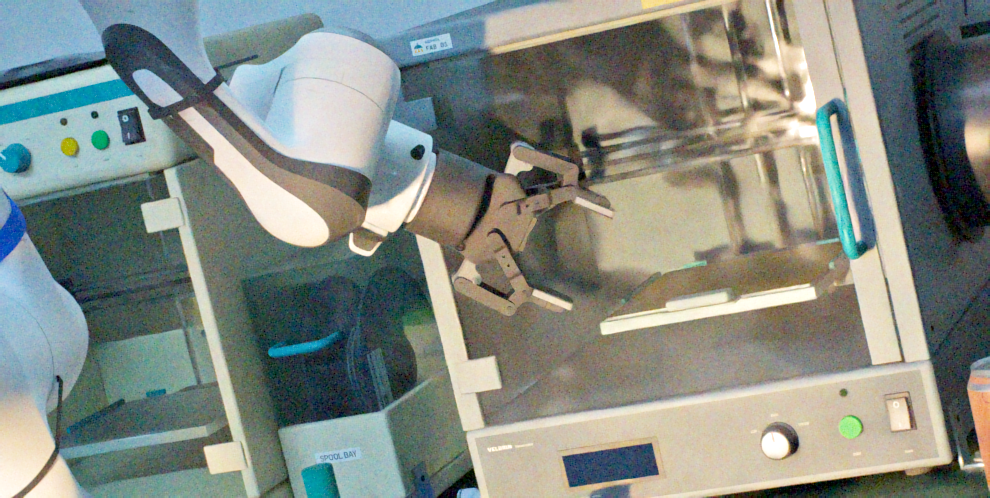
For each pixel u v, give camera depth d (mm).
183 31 1818
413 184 2020
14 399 1617
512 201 2063
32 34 2973
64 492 1670
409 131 2042
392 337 2448
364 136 1916
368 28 2812
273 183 1877
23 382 1629
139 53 1811
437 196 2032
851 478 2148
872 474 2144
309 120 1901
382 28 2806
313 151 1887
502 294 2107
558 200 2071
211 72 1837
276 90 1950
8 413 1611
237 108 1850
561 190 2069
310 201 1882
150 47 1807
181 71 1819
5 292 1692
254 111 1987
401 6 2792
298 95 1917
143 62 1816
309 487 2220
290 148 1879
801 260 2323
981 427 1933
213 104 1835
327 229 1901
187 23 1820
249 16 2863
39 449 1645
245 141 1853
